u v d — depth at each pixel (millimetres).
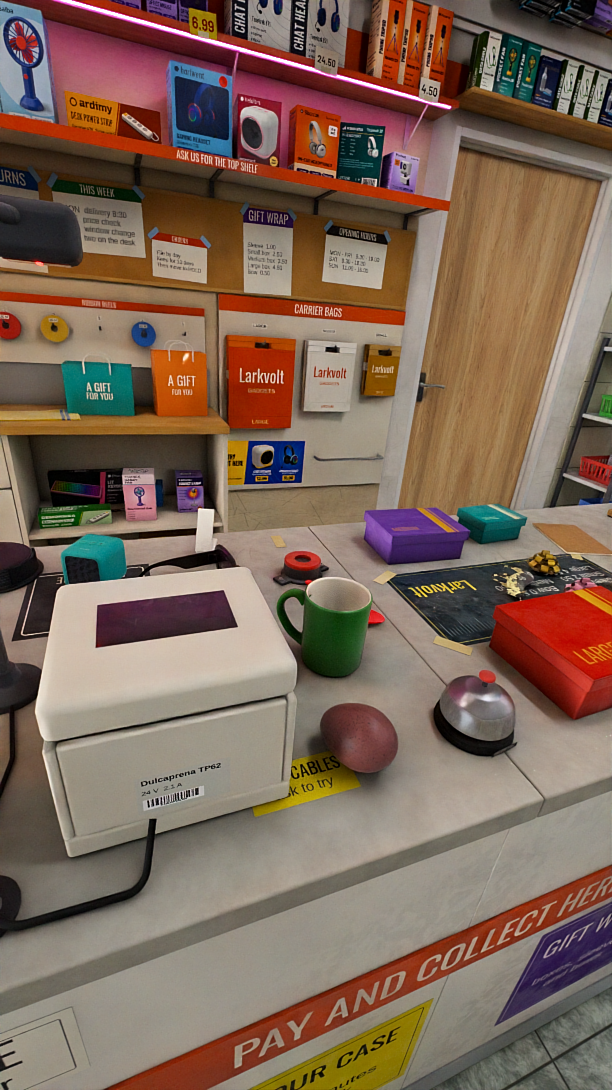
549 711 540
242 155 1653
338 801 419
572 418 2961
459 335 2537
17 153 1596
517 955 688
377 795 428
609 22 1918
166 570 761
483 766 465
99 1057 403
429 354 2525
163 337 1969
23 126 1404
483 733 468
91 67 1567
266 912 355
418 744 483
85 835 351
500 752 475
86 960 306
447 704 492
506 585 792
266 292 2036
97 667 326
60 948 310
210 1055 468
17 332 1755
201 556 742
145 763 338
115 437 2082
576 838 563
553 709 544
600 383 2909
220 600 411
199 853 370
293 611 683
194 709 332
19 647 569
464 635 662
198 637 364
